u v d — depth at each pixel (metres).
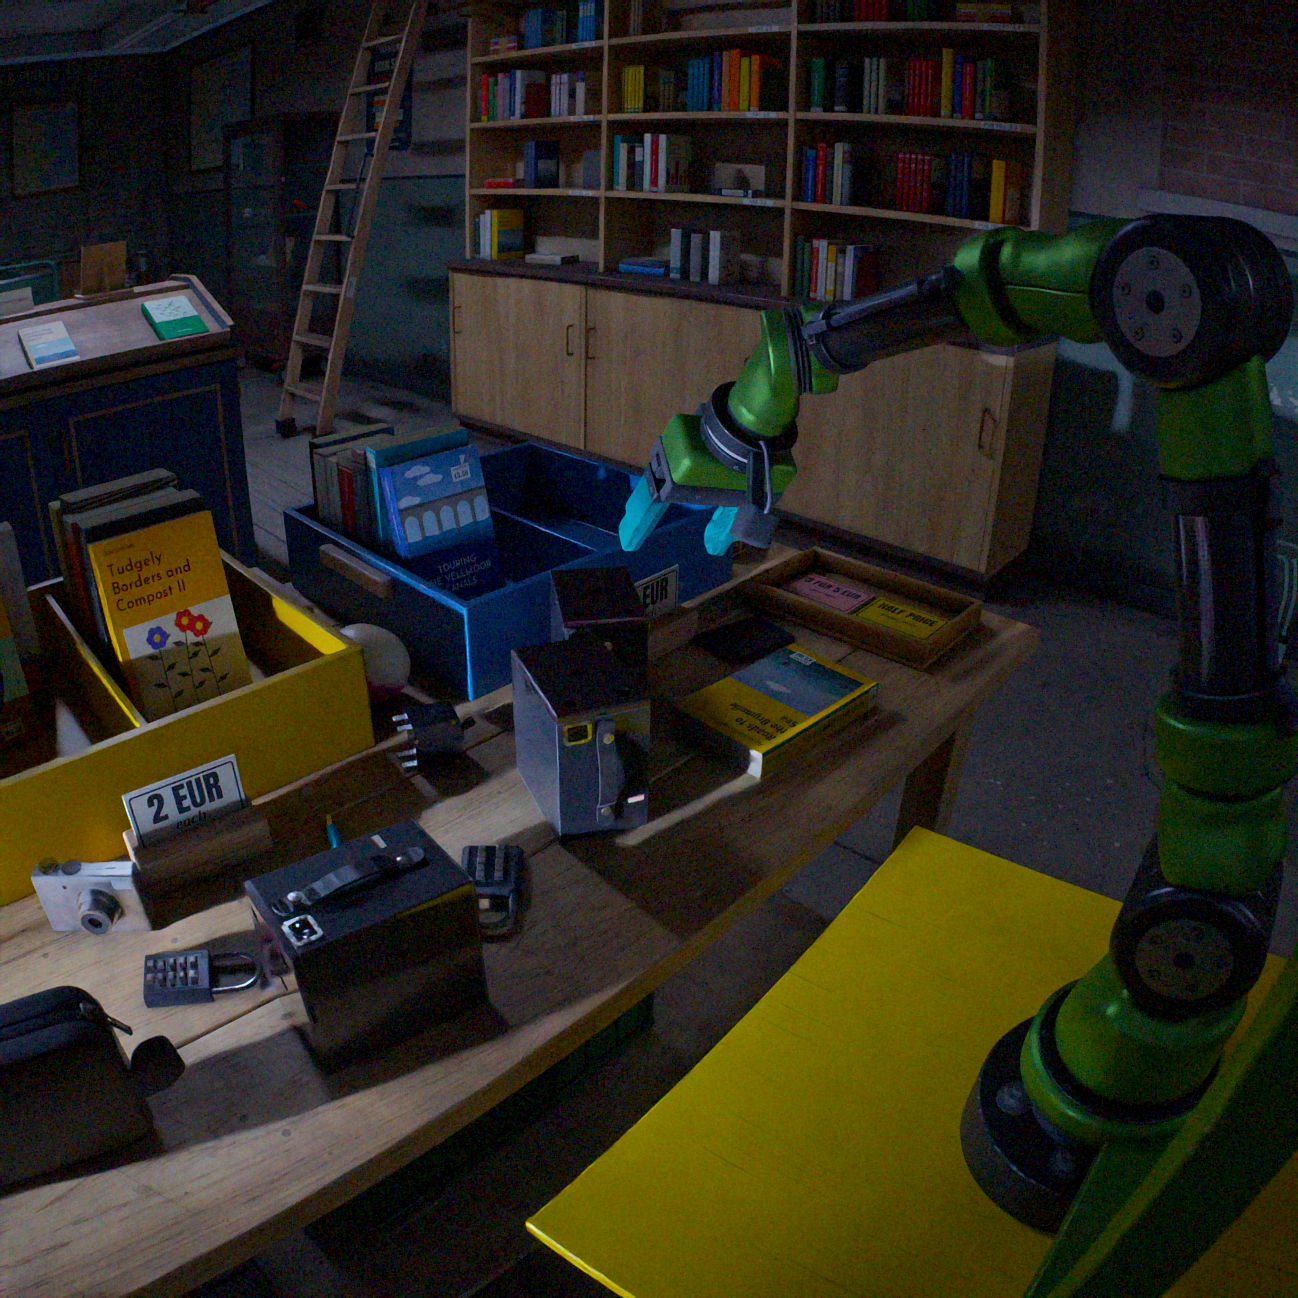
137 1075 0.437
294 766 0.834
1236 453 0.345
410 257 5.218
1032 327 0.441
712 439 0.686
